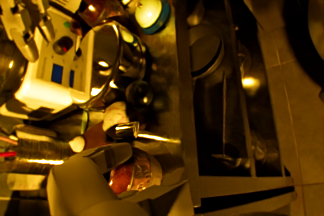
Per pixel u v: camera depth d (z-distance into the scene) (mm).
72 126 656
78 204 123
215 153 699
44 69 543
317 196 901
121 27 461
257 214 76
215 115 728
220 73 752
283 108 1089
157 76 461
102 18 522
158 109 438
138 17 483
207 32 808
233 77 717
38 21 334
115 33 451
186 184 167
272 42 1198
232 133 677
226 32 772
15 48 530
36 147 503
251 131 855
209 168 701
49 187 149
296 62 1092
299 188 959
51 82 549
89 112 610
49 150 523
